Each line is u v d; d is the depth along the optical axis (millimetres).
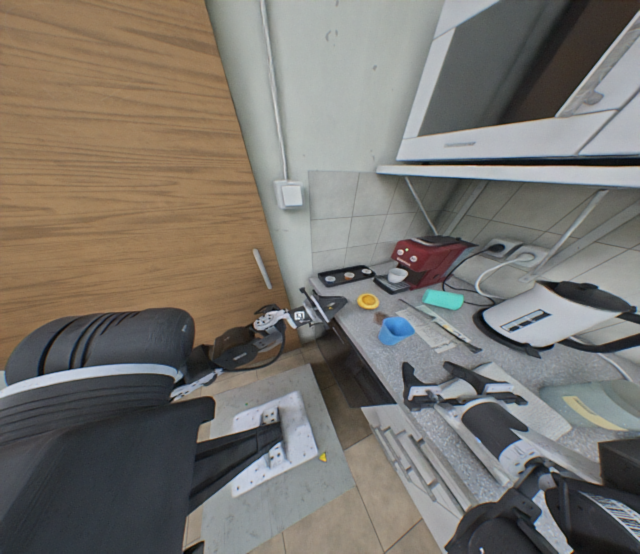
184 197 325
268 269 546
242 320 710
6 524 59
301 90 298
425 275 573
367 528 641
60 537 66
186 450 136
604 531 109
